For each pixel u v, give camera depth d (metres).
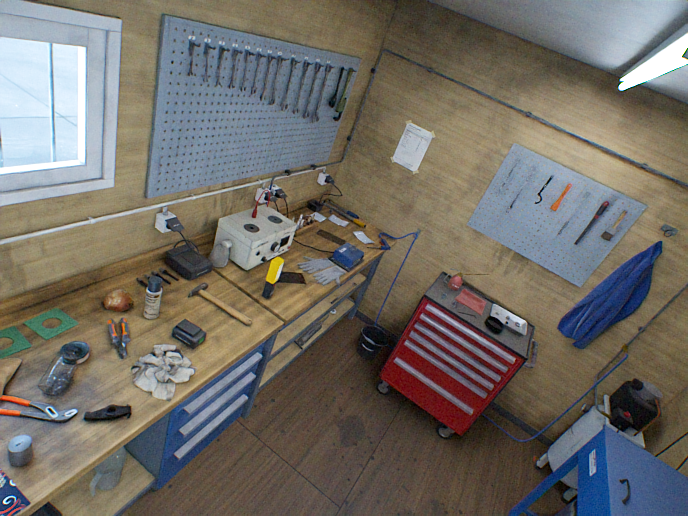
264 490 2.129
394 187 3.051
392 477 2.449
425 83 2.707
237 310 1.887
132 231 1.783
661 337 2.520
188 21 1.455
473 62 2.531
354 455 2.480
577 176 2.445
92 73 1.293
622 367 2.686
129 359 1.484
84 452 1.186
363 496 2.290
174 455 1.801
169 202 1.849
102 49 1.280
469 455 2.790
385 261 3.294
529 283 2.800
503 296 2.917
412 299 3.287
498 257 2.845
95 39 1.248
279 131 2.274
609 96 2.263
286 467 2.271
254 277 2.132
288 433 2.446
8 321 1.440
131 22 1.309
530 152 2.524
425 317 2.496
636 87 2.195
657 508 1.734
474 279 2.981
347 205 3.297
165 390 1.432
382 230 3.216
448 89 2.650
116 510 1.685
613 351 2.681
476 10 1.995
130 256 1.853
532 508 2.619
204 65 1.615
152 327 1.638
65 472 1.130
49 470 1.120
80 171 1.435
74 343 1.426
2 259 1.369
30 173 1.298
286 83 2.103
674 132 2.180
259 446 2.315
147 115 1.538
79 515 1.629
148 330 1.619
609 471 1.815
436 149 2.811
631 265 2.416
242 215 2.213
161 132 1.612
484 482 2.652
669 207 2.294
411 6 2.598
